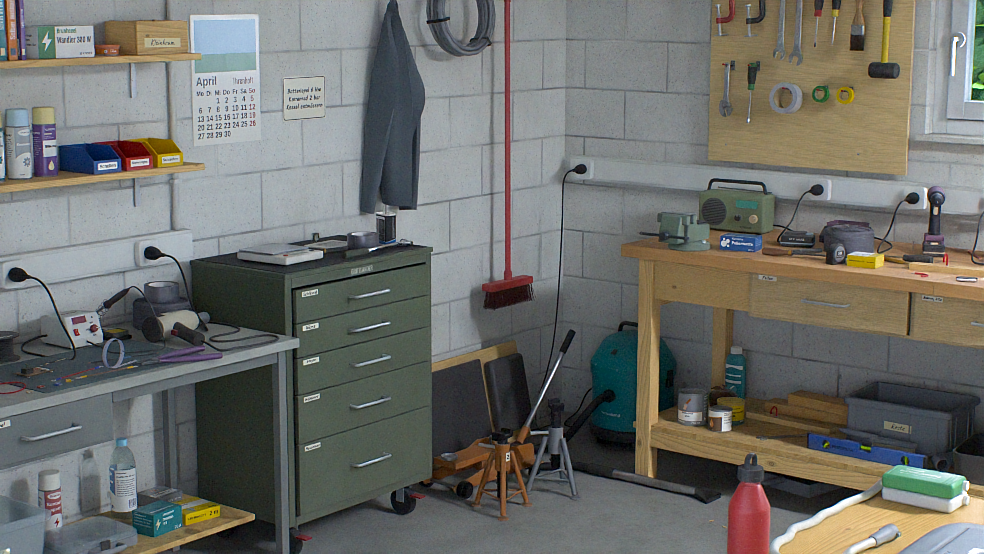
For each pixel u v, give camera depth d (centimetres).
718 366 651.1
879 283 537.9
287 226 571.2
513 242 674.5
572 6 682.6
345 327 530.0
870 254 553.2
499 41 652.3
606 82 677.4
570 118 691.2
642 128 669.6
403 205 598.0
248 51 547.1
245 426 528.8
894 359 614.6
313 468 525.7
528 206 679.8
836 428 606.9
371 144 593.0
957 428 572.5
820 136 616.7
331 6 575.9
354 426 538.9
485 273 662.2
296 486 525.0
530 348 692.3
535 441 669.4
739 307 580.7
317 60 573.5
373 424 546.2
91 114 500.1
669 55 656.9
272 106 559.1
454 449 633.5
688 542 549.2
